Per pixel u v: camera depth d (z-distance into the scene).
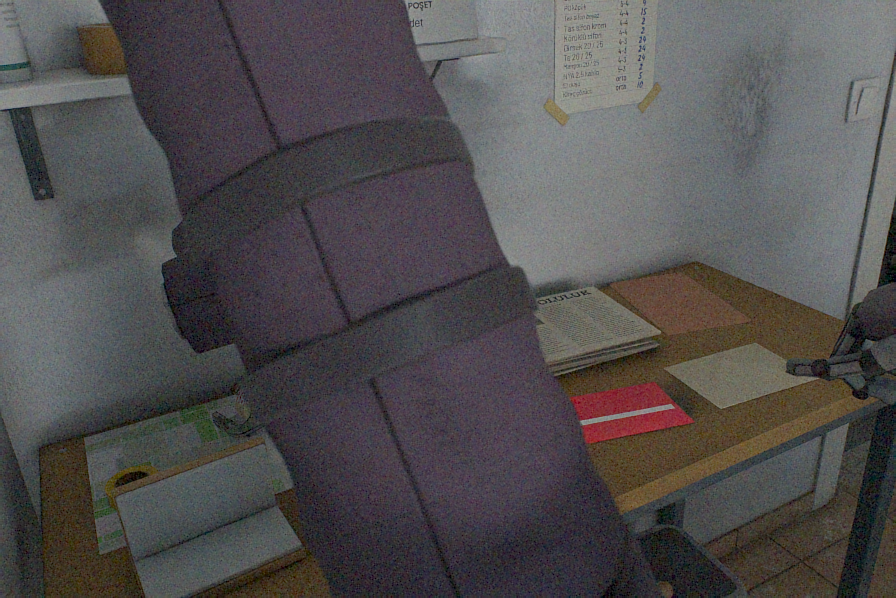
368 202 0.201
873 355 0.611
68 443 1.012
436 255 0.205
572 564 0.197
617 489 0.869
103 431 1.035
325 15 0.209
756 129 1.468
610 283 1.412
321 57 0.206
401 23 0.230
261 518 0.825
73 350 0.999
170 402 1.089
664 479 0.885
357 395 0.198
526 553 0.196
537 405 0.210
